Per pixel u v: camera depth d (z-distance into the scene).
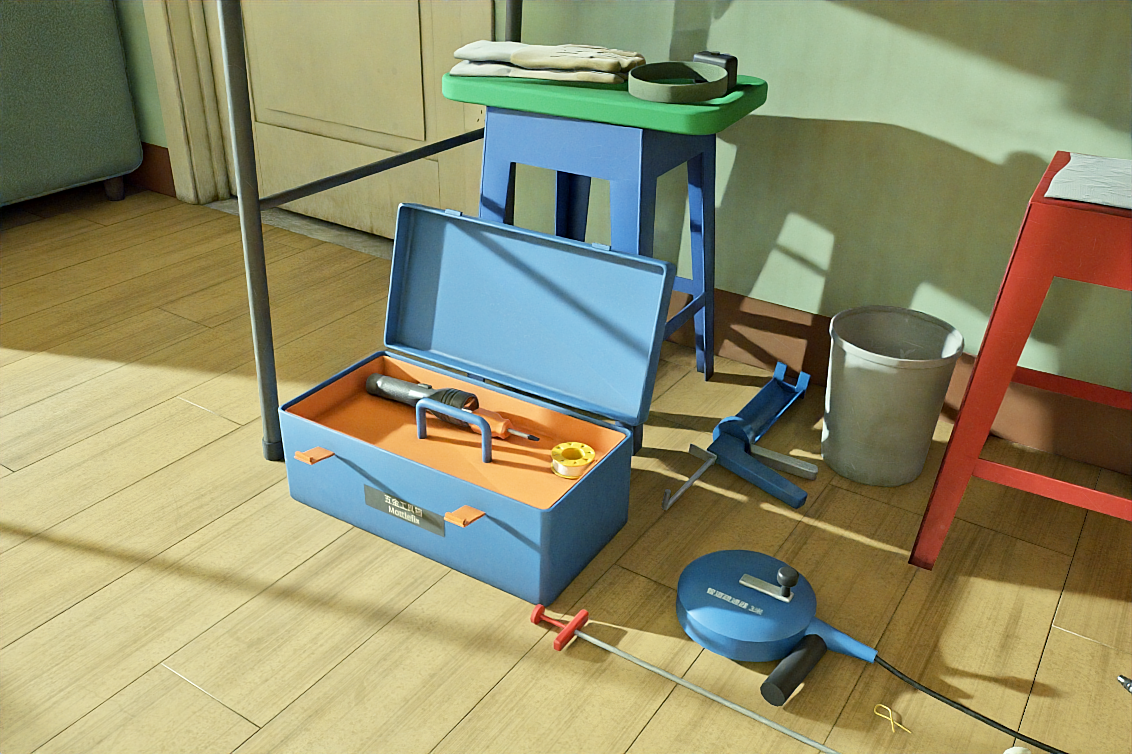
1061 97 1.223
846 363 1.266
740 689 0.993
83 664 1.004
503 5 1.622
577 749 0.922
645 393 1.167
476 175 1.781
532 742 0.928
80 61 2.090
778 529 1.231
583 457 1.160
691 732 0.943
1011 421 1.418
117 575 1.127
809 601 1.044
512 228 1.220
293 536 1.198
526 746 0.924
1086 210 0.951
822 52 1.364
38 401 1.473
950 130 1.311
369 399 1.310
